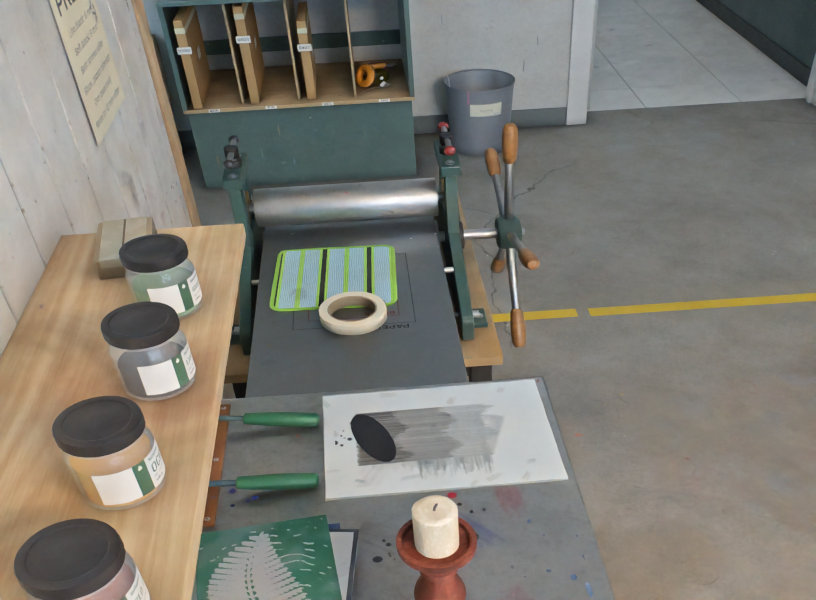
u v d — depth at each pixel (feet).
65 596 1.846
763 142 13.136
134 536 2.288
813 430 8.007
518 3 12.678
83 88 4.100
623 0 19.555
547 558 3.562
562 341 9.267
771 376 8.659
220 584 3.382
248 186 6.080
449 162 5.704
